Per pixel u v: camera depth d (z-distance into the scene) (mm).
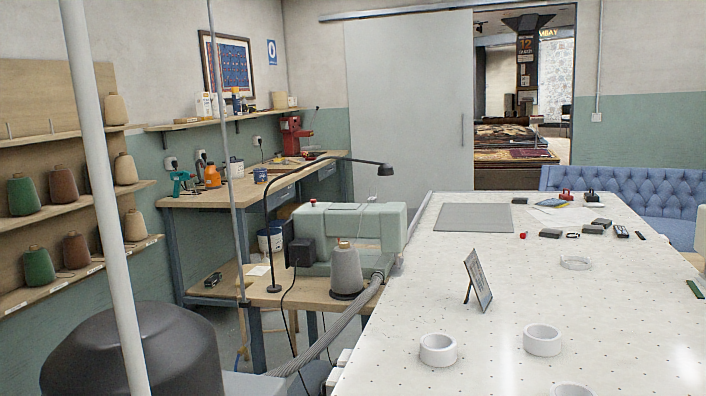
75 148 2492
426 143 4890
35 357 2286
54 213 2165
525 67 11521
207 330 1002
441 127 4811
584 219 2487
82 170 2537
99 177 509
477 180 6839
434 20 4591
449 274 1887
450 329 1465
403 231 1897
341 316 1593
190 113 3497
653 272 1779
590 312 1511
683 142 4296
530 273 1846
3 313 1930
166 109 3234
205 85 3661
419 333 1453
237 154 4160
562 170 3963
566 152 9789
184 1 3412
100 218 519
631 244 2085
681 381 1142
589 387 1146
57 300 2409
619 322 1438
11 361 2166
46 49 2337
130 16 2894
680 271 1771
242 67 4211
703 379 1143
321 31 4971
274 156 4882
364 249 2091
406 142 4944
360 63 4883
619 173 3744
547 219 2529
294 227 1951
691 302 1529
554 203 2762
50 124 2251
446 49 4623
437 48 4644
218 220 3872
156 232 3143
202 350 939
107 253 528
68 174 2296
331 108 5136
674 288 1636
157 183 3151
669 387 1124
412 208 5091
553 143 11224
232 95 3901
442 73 4686
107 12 2716
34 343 2281
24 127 2209
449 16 4545
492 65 16246
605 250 2034
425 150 4909
